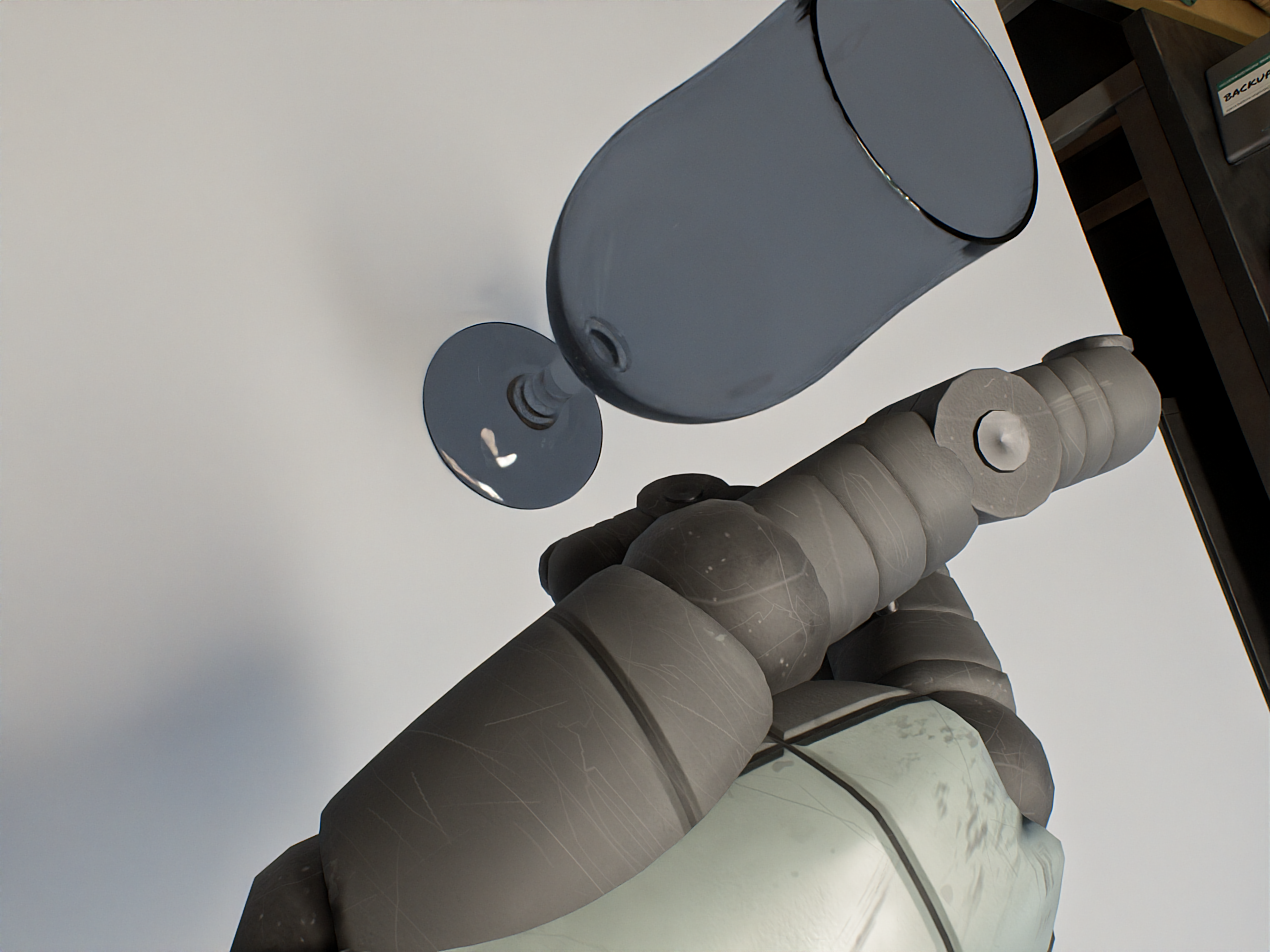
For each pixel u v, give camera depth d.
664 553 0.090
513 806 0.072
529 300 0.341
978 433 0.100
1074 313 0.566
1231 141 0.926
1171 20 0.961
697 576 0.087
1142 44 0.930
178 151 0.284
